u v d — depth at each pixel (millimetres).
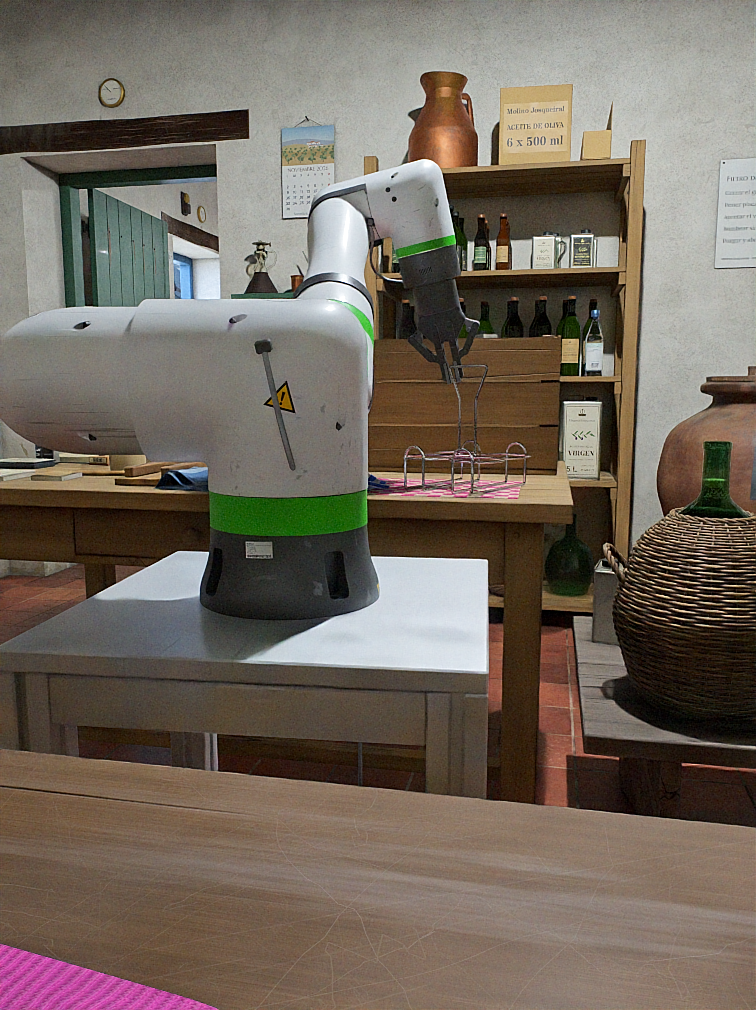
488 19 3317
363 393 658
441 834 171
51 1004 121
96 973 127
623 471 3044
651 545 1375
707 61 3171
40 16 3710
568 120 3032
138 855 164
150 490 1386
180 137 3646
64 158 3852
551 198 3360
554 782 1961
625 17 3210
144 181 4045
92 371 618
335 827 174
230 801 185
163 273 5124
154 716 550
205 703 543
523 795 1351
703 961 133
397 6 3382
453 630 600
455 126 3082
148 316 627
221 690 541
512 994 126
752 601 1269
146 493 1369
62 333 626
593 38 3245
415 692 526
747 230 3219
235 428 623
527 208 3385
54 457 1850
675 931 141
